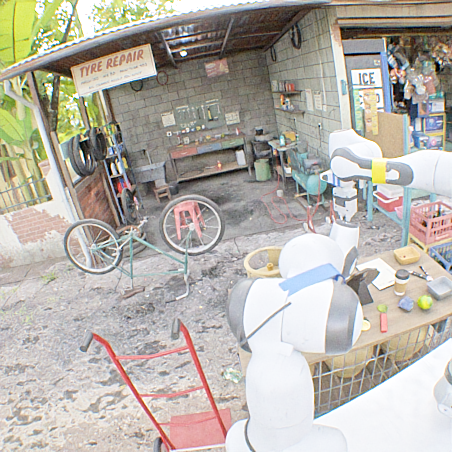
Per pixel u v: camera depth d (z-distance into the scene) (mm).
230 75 6050
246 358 1089
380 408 848
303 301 426
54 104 7328
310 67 3838
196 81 6048
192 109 6274
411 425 759
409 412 800
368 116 2820
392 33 4397
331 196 4338
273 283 470
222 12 2393
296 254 497
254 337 450
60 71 3769
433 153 646
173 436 1708
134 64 3075
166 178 6777
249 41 5073
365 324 1097
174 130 6445
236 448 526
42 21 4379
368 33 4396
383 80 3273
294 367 402
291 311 425
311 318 410
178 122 6364
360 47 3093
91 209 4224
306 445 492
